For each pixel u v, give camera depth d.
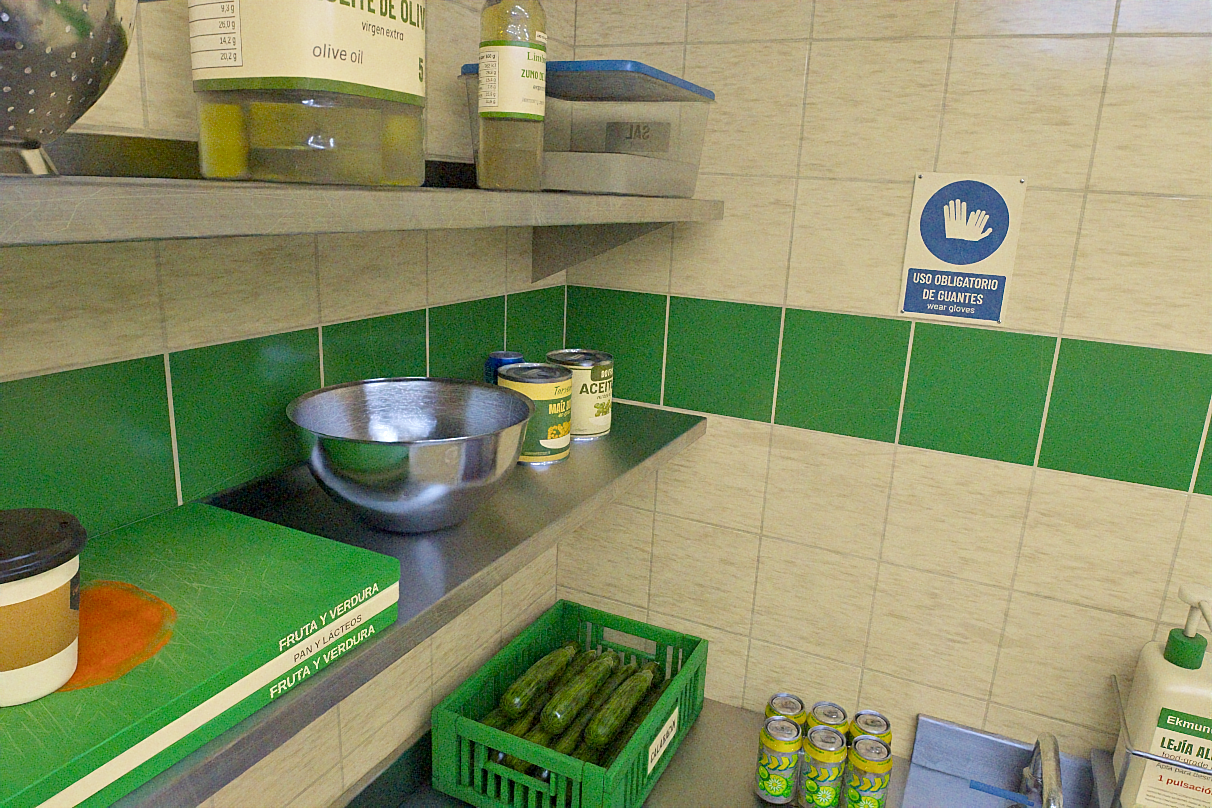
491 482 0.824
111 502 0.739
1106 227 1.089
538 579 1.549
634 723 1.283
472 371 1.241
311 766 1.042
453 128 1.108
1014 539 1.227
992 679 1.285
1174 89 1.023
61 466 0.691
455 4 1.070
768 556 1.409
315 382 0.949
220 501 0.830
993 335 1.180
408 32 0.670
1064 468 1.176
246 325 0.847
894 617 1.334
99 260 0.695
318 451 0.778
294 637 0.576
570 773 1.106
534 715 1.293
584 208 0.845
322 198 0.520
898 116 1.173
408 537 0.836
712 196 1.318
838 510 1.338
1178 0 1.001
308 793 1.044
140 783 0.475
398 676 1.186
